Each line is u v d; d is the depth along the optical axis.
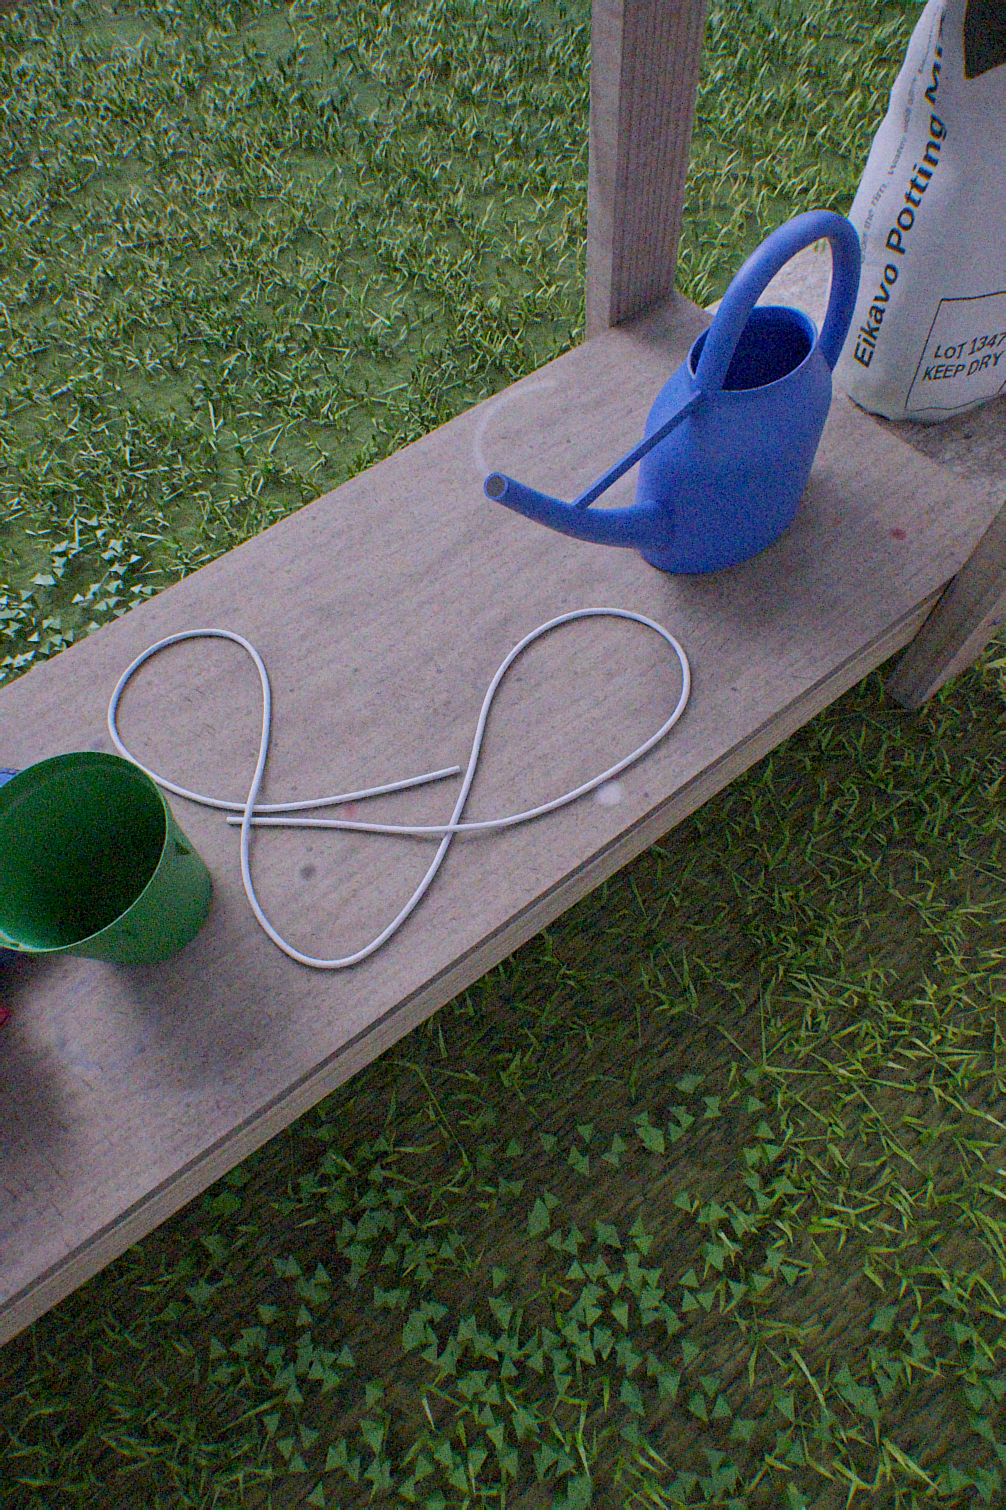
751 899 0.748
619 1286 0.601
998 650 0.843
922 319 0.849
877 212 0.812
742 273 0.519
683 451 0.593
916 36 0.685
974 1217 0.610
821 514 0.714
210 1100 0.536
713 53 1.415
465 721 0.649
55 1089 0.547
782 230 0.515
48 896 0.562
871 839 0.764
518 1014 0.719
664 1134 0.667
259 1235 0.657
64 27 1.645
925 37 0.674
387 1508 0.573
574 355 0.830
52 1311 0.644
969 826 0.762
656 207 0.769
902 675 0.796
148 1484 0.590
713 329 0.540
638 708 0.642
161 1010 0.565
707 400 0.572
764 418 0.577
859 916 0.733
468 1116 0.683
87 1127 0.534
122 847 0.612
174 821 0.513
